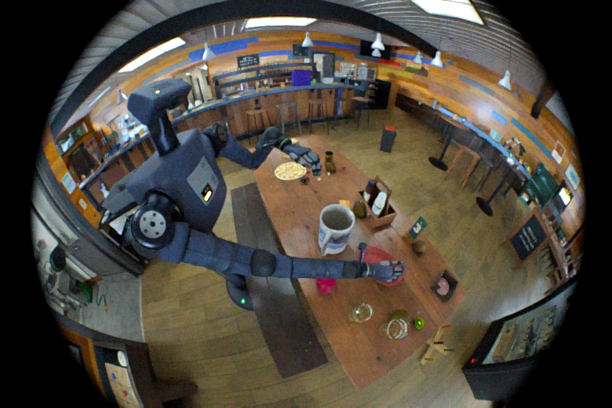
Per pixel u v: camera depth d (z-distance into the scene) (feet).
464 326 2.994
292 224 3.086
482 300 3.361
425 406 1.471
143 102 0.530
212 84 13.016
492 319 2.669
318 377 2.823
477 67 5.946
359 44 14.809
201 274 4.703
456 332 2.960
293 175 3.999
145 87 0.541
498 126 7.496
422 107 15.851
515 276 3.338
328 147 4.993
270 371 2.913
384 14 5.079
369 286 2.284
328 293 2.251
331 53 15.218
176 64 8.898
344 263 1.809
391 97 16.311
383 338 1.734
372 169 8.326
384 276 1.799
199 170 1.335
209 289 4.389
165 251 0.842
